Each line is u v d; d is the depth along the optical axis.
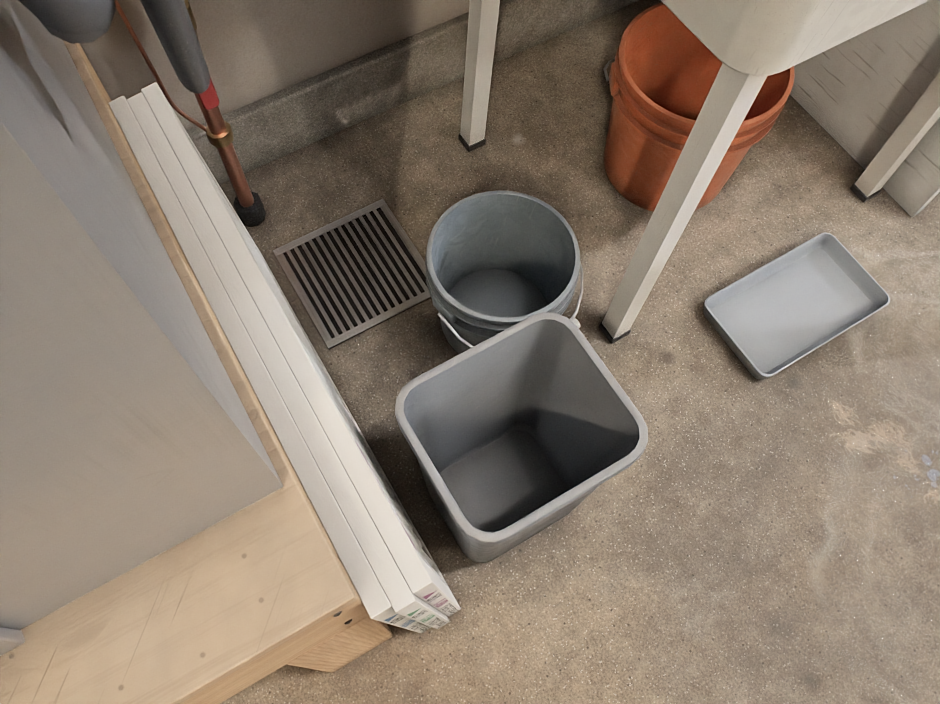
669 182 0.830
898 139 1.125
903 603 0.982
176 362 0.356
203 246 0.744
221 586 0.545
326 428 0.666
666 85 1.256
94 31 0.302
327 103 1.234
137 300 0.304
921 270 1.194
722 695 0.935
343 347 1.132
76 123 0.438
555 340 0.851
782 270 1.188
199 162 0.785
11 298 0.265
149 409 0.378
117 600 0.541
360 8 1.135
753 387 1.109
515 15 1.297
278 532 0.562
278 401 0.675
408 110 1.324
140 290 0.327
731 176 1.269
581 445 0.936
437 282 0.967
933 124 1.122
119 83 1.023
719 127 0.721
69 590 0.520
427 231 1.219
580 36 1.401
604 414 0.832
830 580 0.994
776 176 1.269
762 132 1.078
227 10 1.019
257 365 0.689
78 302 0.286
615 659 0.953
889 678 0.943
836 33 0.647
